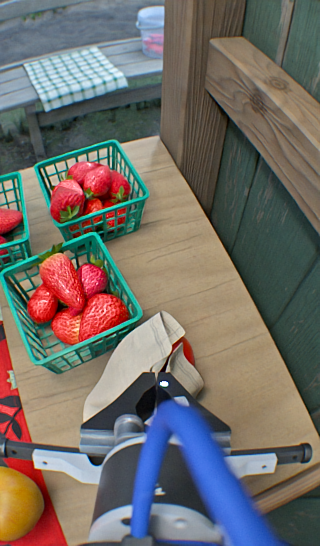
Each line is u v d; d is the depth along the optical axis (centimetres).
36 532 28.6
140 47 160.0
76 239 38.2
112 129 194.3
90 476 18.4
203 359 38.4
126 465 16.3
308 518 55.8
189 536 13.1
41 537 28.4
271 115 32.3
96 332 34.5
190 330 40.1
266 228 49.5
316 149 28.0
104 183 42.6
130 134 191.7
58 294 35.5
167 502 13.5
